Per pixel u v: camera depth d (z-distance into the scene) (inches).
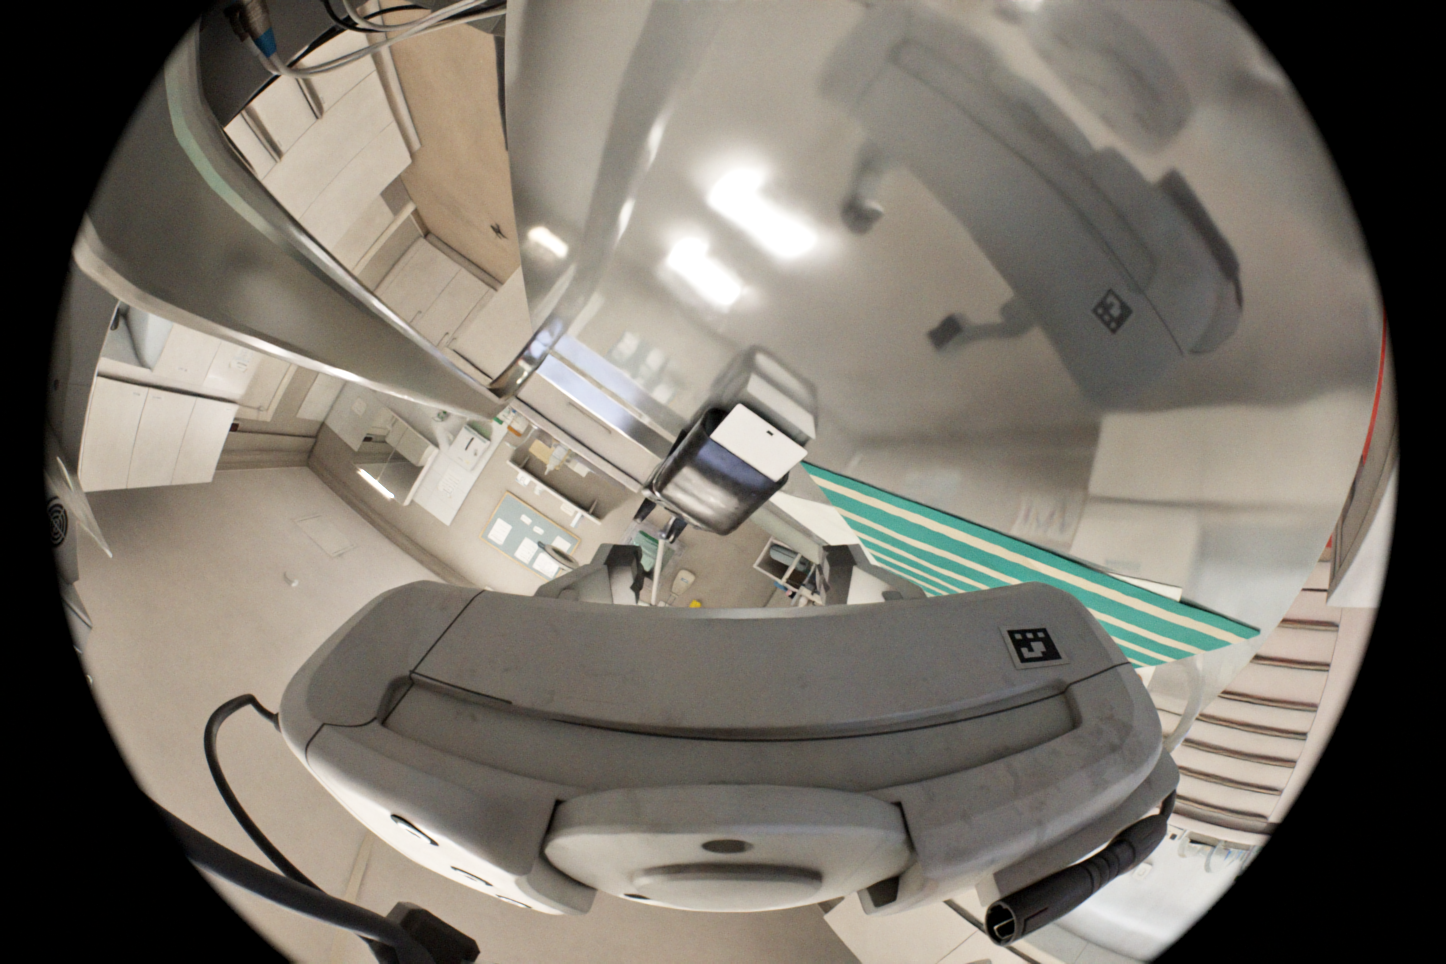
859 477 8.70
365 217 78.50
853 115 2.17
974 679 2.66
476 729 2.31
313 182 37.73
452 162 61.84
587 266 6.78
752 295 5.01
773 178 3.12
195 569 31.66
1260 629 2.17
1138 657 6.91
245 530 55.29
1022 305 2.71
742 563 169.41
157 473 23.50
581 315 9.48
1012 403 3.77
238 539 50.80
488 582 136.12
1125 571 4.63
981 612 3.44
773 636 3.43
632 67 2.52
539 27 2.26
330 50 19.88
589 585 4.94
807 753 2.33
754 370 7.00
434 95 41.92
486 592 3.90
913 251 3.00
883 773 2.08
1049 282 2.34
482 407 10.65
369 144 44.21
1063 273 2.19
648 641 3.37
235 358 40.11
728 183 3.45
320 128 30.68
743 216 3.78
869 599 4.90
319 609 62.09
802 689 2.83
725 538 167.25
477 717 2.42
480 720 2.40
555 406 63.65
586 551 149.12
